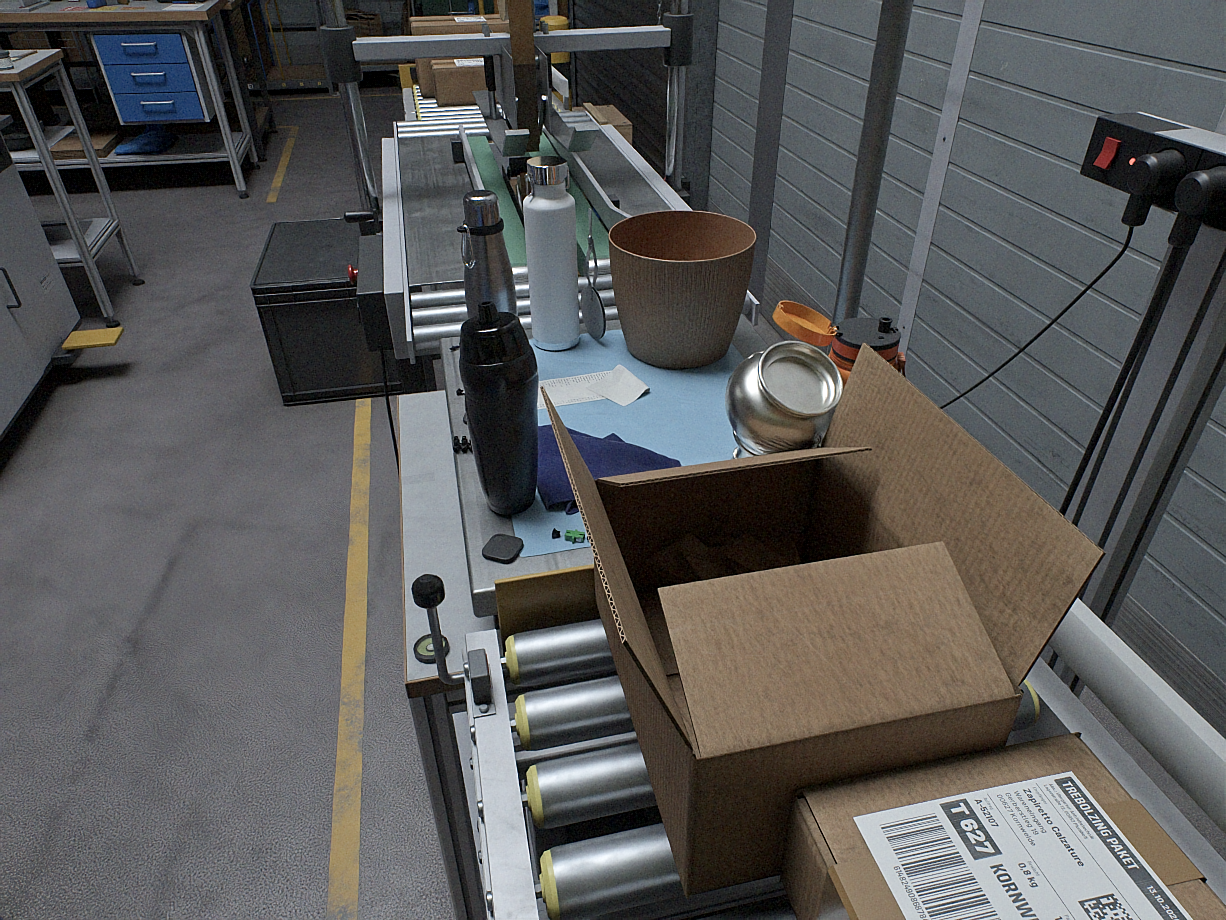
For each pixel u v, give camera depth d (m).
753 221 3.312
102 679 1.853
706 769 0.506
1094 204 1.634
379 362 2.792
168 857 1.516
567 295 1.236
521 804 0.662
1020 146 1.812
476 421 0.871
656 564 0.778
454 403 1.159
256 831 1.552
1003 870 0.490
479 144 2.309
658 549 0.808
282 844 1.530
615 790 0.664
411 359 1.360
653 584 0.831
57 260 3.142
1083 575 0.499
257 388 2.907
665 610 0.550
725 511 0.801
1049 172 1.737
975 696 0.535
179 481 2.458
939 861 0.495
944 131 2.054
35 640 1.952
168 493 2.411
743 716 0.516
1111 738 0.709
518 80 1.769
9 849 1.537
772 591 0.563
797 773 0.529
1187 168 0.692
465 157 2.103
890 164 2.307
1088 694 1.790
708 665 0.532
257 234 4.180
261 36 6.959
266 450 2.588
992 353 1.986
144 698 1.807
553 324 1.254
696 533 0.808
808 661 0.538
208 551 2.199
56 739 1.727
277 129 5.933
